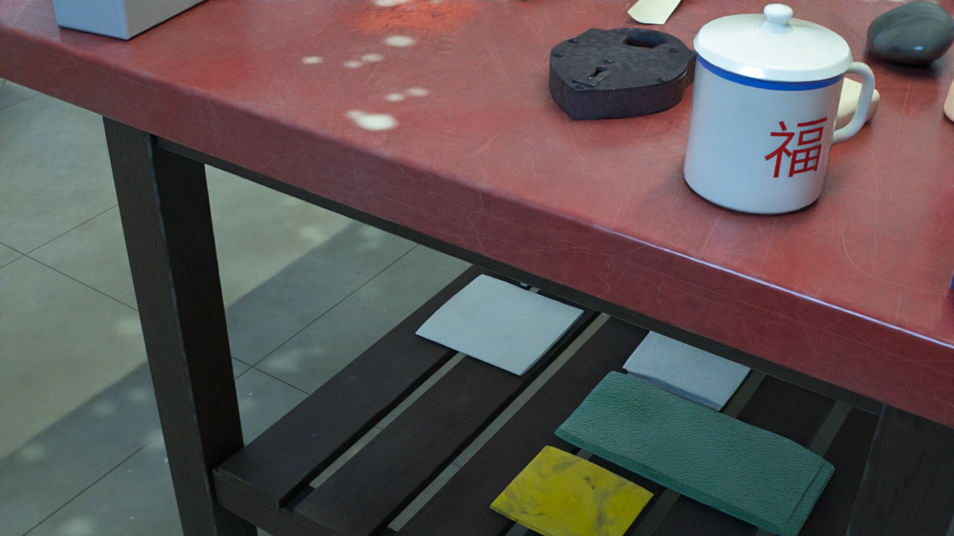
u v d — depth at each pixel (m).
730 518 1.248
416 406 1.407
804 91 0.621
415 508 1.555
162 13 0.919
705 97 0.651
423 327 1.540
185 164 1.134
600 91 0.764
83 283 2.014
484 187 0.697
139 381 1.780
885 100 0.813
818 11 0.971
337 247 2.128
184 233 1.164
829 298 0.596
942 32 0.836
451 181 0.709
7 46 0.929
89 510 1.537
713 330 0.645
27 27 0.919
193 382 1.252
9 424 1.685
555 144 0.744
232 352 1.848
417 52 0.875
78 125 2.564
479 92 0.813
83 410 1.717
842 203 0.682
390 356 1.492
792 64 0.615
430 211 0.732
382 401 1.414
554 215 0.674
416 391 1.771
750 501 1.244
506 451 1.339
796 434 1.369
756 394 1.434
